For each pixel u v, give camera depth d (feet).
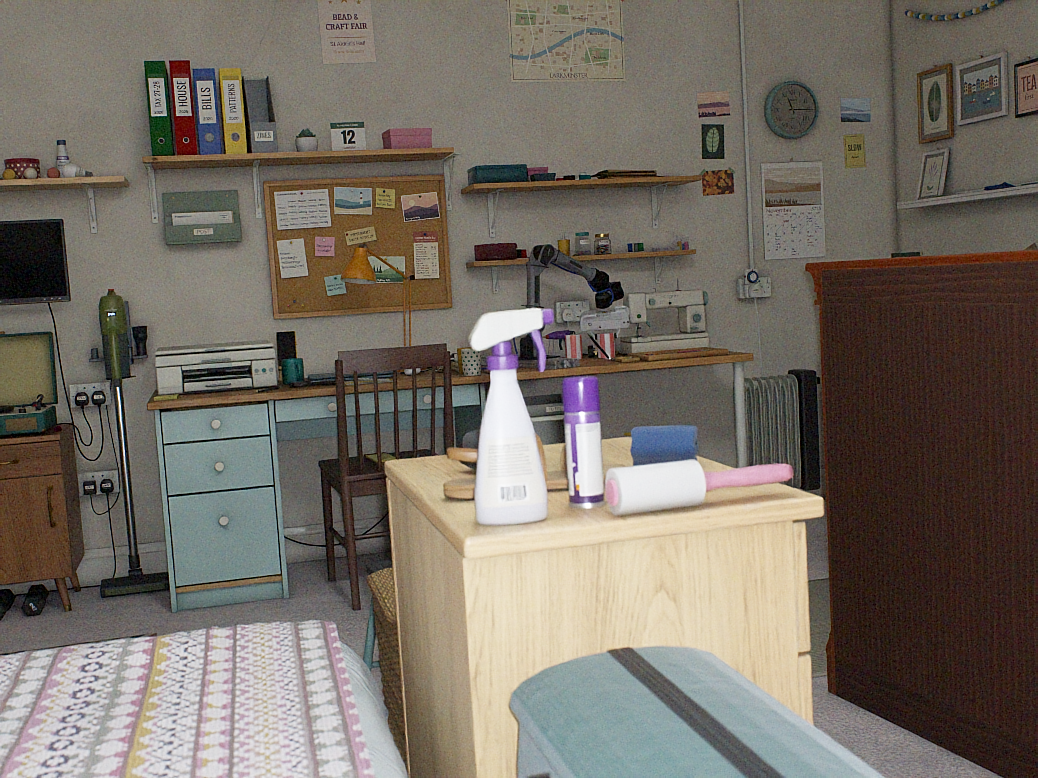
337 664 5.068
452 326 15.769
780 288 16.980
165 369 13.610
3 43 14.094
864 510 9.008
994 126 15.069
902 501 8.592
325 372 15.375
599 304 15.263
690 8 16.312
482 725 4.103
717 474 4.312
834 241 17.149
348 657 5.509
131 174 14.577
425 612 4.996
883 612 8.907
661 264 16.478
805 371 16.378
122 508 14.840
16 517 13.238
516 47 15.713
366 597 13.442
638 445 5.141
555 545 4.076
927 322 8.181
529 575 4.107
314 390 13.406
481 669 4.087
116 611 13.483
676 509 4.265
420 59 15.397
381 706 5.957
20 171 13.842
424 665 5.148
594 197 16.152
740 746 3.087
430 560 4.755
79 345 14.566
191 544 13.266
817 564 13.707
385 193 15.362
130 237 14.628
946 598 8.254
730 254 16.738
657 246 16.443
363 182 15.269
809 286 17.097
